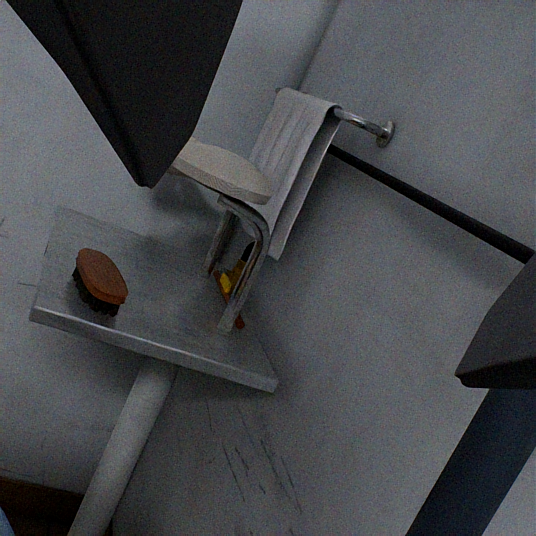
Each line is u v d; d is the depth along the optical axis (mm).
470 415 674
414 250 875
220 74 1532
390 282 902
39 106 1467
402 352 820
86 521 1340
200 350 1019
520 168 735
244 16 1502
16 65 1430
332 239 1117
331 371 966
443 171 876
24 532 1734
